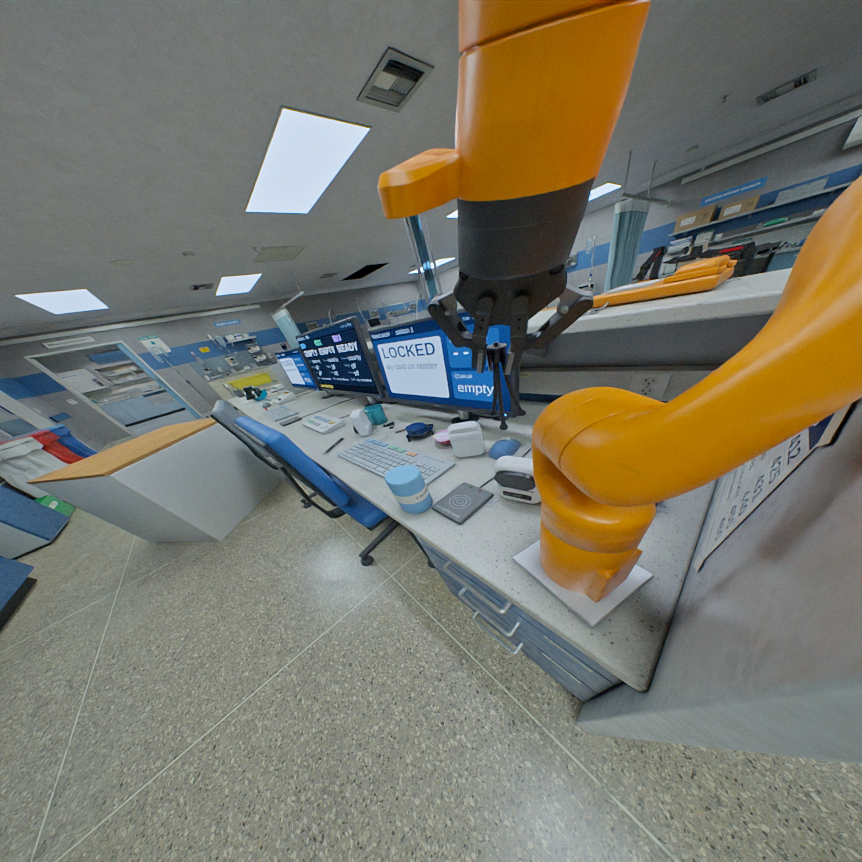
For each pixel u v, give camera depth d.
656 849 0.465
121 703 0.869
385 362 0.841
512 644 0.784
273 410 1.694
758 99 2.385
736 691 0.122
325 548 1.314
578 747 0.585
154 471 1.302
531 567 0.358
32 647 1.152
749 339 0.493
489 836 0.511
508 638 0.725
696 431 0.128
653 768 0.540
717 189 3.707
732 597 0.174
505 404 0.592
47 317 3.718
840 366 0.105
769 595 0.136
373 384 0.982
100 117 1.198
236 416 1.226
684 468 0.139
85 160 1.397
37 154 1.302
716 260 0.402
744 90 2.203
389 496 0.591
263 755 0.683
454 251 5.682
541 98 0.098
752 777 0.508
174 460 1.395
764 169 3.389
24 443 2.384
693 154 3.364
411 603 0.964
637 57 1.587
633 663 0.256
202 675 0.894
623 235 3.315
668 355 0.589
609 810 0.508
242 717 0.765
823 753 0.106
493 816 0.530
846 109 2.864
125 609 1.234
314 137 1.603
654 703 0.211
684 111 2.307
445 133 1.856
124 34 0.936
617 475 0.149
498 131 0.108
